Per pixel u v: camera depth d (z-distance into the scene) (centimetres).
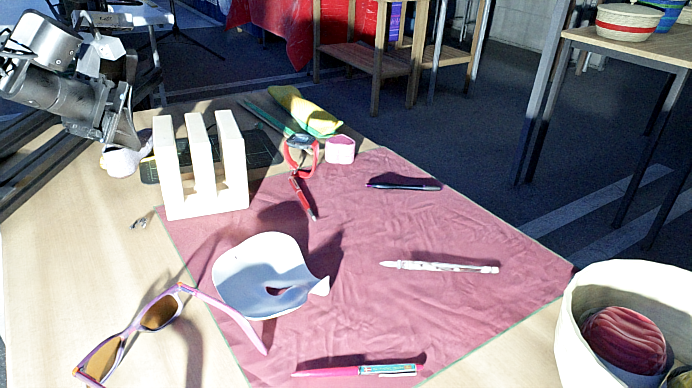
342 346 52.7
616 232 206.6
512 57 469.9
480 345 53.8
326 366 50.3
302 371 48.7
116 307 56.4
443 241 70.9
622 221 207.9
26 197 74.7
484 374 50.5
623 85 403.2
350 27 360.1
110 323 54.2
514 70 428.4
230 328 54.2
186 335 53.2
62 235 68.0
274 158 91.8
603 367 39.4
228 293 54.3
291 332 54.2
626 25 187.1
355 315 56.9
